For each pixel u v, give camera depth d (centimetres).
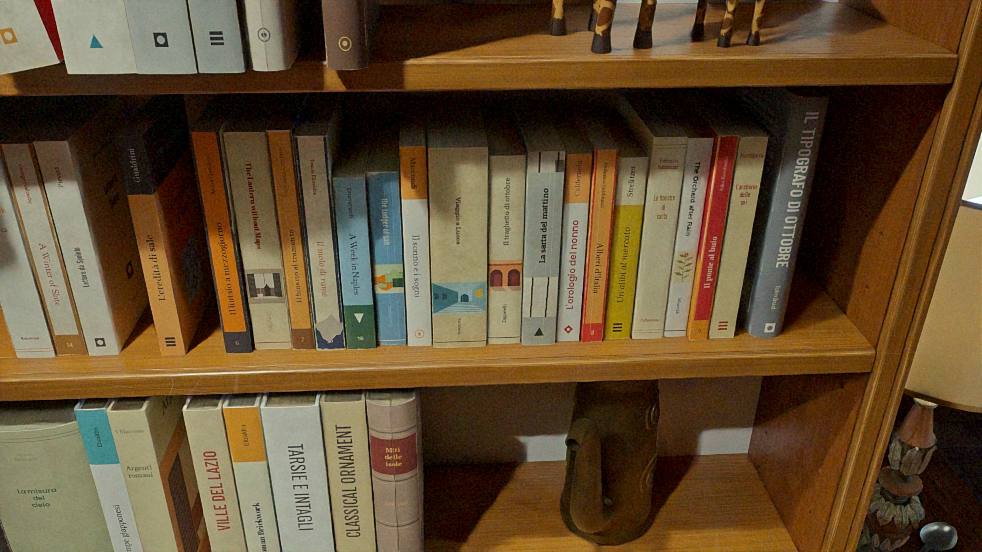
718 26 64.3
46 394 65.0
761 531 87.0
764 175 66.4
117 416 66.3
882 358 68.2
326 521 72.8
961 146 59.6
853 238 72.1
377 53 56.1
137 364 66.1
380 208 62.9
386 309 67.1
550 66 55.2
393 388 69.6
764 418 92.8
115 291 67.0
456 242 64.0
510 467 95.4
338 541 74.6
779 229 65.4
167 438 71.7
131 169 59.7
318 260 64.1
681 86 56.5
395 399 68.2
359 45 51.7
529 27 63.5
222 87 54.5
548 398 92.3
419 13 67.9
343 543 74.7
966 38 56.2
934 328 85.6
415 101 70.3
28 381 64.4
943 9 58.7
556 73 55.5
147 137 59.7
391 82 55.0
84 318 65.5
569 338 69.4
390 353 67.7
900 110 64.4
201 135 58.8
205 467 69.1
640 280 67.2
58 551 72.5
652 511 87.7
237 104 64.6
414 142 61.3
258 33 50.8
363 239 63.5
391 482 70.9
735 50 57.4
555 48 57.6
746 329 71.3
